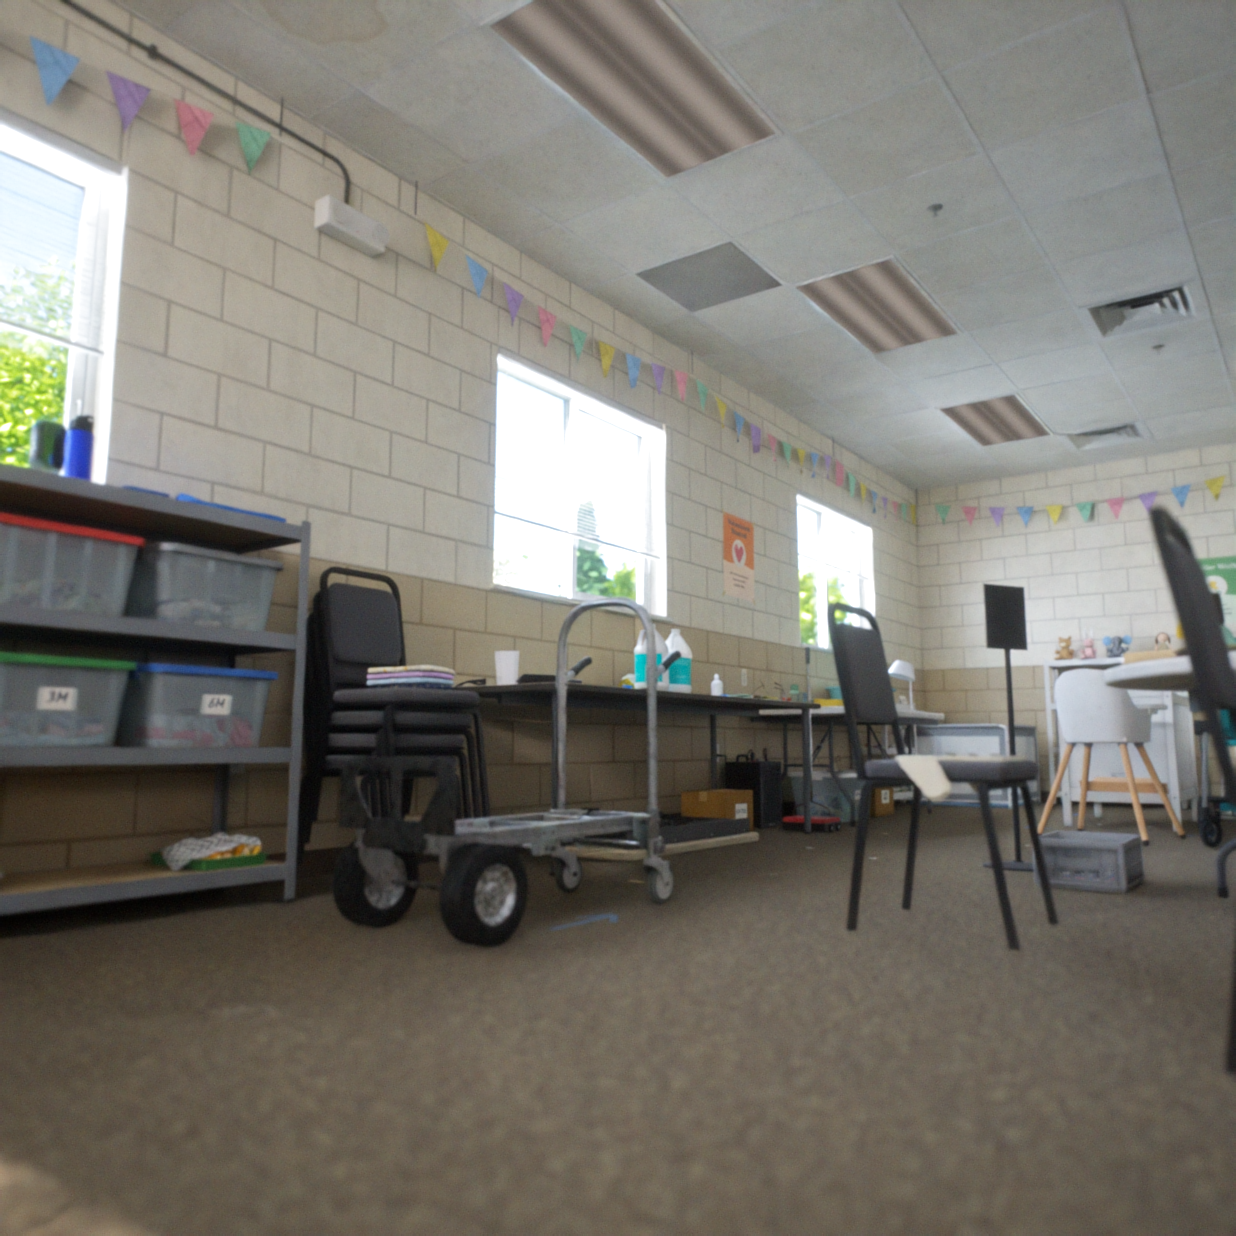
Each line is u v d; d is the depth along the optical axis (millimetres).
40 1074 1495
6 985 2042
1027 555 9030
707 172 4320
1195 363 6459
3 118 3031
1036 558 8979
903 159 4222
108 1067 1528
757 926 2732
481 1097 1403
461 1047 1634
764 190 4460
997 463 8751
